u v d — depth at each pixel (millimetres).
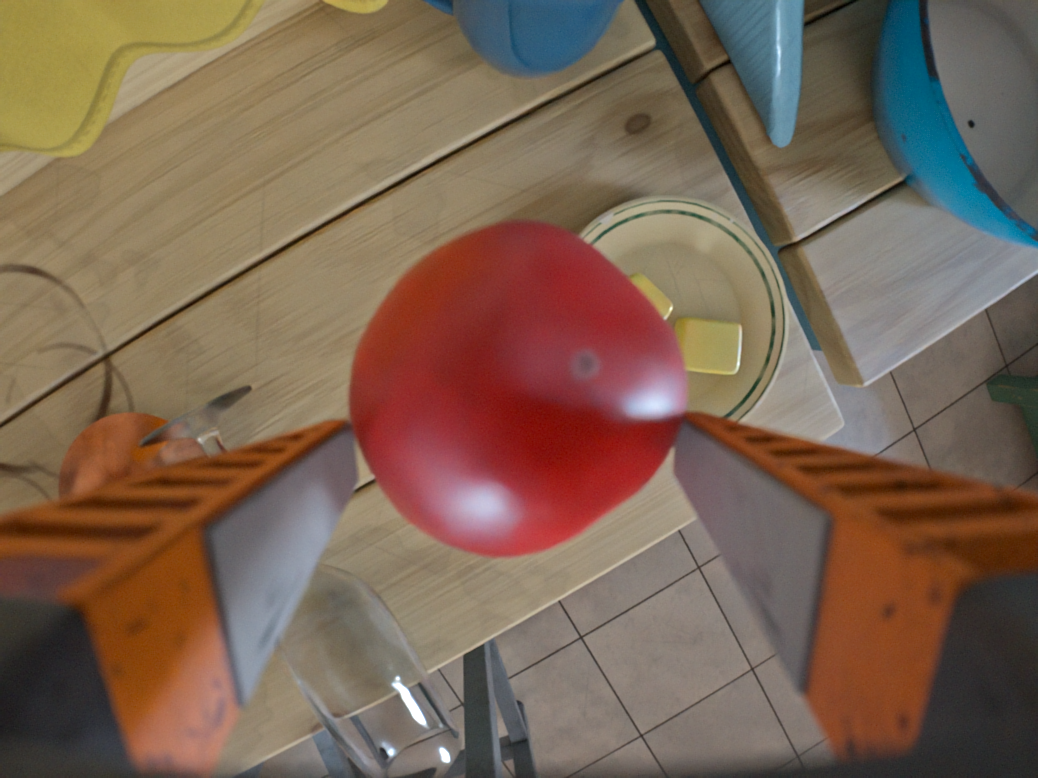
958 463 1305
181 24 181
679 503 330
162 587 50
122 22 178
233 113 287
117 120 281
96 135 203
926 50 244
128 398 295
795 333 328
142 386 295
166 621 50
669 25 338
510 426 83
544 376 83
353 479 112
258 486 72
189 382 297
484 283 86
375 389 89
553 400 83
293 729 321
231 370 299
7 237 280
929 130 267
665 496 329
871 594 51
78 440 285
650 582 1253
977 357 1284
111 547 50
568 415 84
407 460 90
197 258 292
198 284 293
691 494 104
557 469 84
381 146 296
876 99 317
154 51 202
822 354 1242
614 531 328
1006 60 345
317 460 92
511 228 97
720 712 1304
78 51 177
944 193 289
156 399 296
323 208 296
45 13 156
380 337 91
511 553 99
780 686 1313
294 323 300
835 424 336
